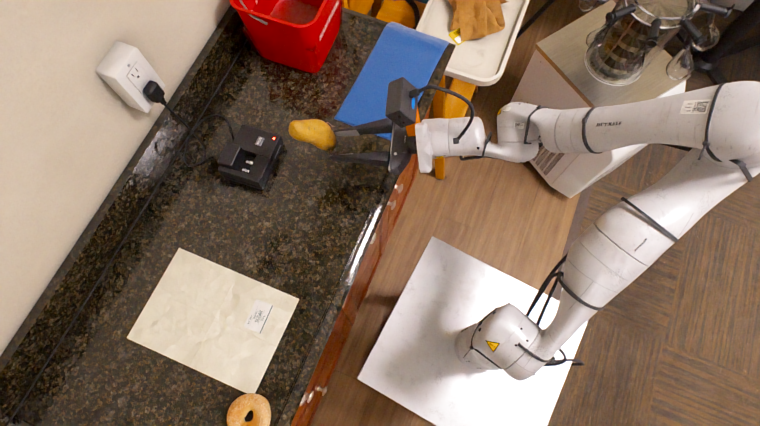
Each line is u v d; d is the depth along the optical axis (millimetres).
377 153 866
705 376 1767
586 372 1773
